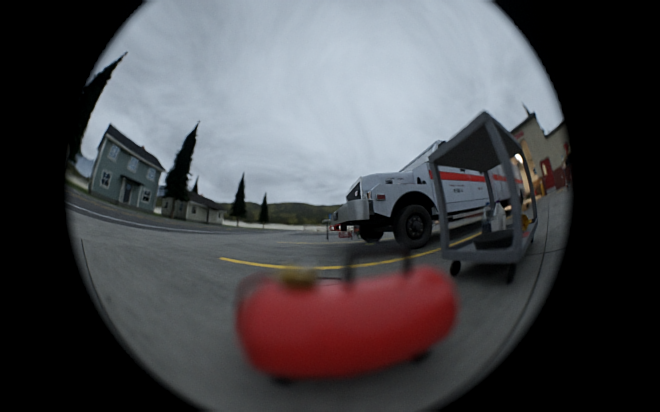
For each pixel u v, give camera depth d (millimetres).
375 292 220
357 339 138
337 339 141
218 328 253
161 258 630
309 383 111
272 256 1770
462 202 1918
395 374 99
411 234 1803
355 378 119
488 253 303
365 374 127
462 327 144
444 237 641
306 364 109
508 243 246
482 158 626
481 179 2115
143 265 368
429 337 115
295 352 122
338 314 179
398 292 207
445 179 2036
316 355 120
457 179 2056
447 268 690
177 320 182
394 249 279
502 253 222
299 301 206
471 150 571
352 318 171
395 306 179
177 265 657
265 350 118
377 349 121
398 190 1935
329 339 141
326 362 112
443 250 624
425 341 112
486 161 653
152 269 401
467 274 467
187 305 298
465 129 469
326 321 168
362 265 1298
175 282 424
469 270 499
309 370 103
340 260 1612
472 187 2031
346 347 129
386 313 170
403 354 108
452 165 803
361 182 2381
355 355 118
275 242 3716
